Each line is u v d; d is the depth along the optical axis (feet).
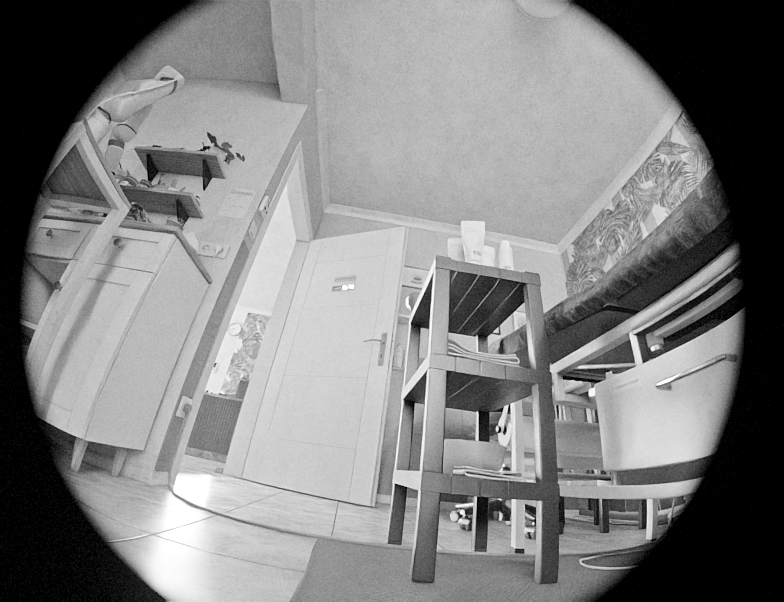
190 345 4.131
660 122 6.498
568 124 7.232
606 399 2.067
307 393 7.005
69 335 2.812
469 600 1.429
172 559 1.348
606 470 1.918
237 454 6.822
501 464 2.564
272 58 6.765
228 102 6.798
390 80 7.008
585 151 7.771
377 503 6.377
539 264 10.873
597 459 3.878
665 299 1.570
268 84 7.295
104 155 3.678
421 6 5.535
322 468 6.047
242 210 5.298
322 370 7.169
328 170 9.569
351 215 10.921
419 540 1.786
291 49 5.891
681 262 1.529
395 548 2.488
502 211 10.120
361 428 6.189
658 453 1.534
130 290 3.099
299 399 6.999
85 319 2.913
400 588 1.544
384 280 7.852
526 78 6.482
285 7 5.150
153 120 6.312
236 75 7.173
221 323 4.710
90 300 3.014
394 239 8.434
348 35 6.206
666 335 1.663
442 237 10.946
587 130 7.257
